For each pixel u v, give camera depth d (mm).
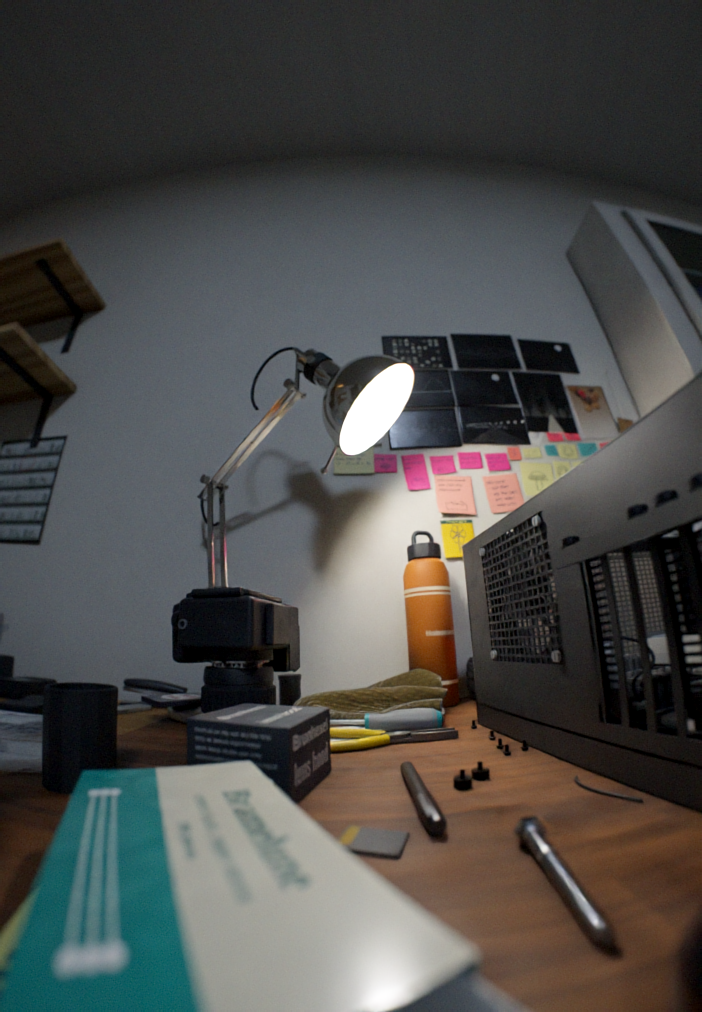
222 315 840
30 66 655
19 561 659
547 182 1066
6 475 720
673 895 81
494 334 809
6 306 790
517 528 319
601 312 815
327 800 208
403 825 170
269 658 341
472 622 411
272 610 332
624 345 754
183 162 1071
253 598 316
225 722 220
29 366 676
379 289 858
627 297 713
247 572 649
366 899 73
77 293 804
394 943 58
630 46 649
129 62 727
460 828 161
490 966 73
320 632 617
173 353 807
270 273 885
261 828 112
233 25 682
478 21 672
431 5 643
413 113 955
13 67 640
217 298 861
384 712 403
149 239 964
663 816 131
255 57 775
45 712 202
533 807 172
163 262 921
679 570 158
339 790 224
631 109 830
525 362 782
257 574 648
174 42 700
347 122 988
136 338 828
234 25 682
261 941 58
